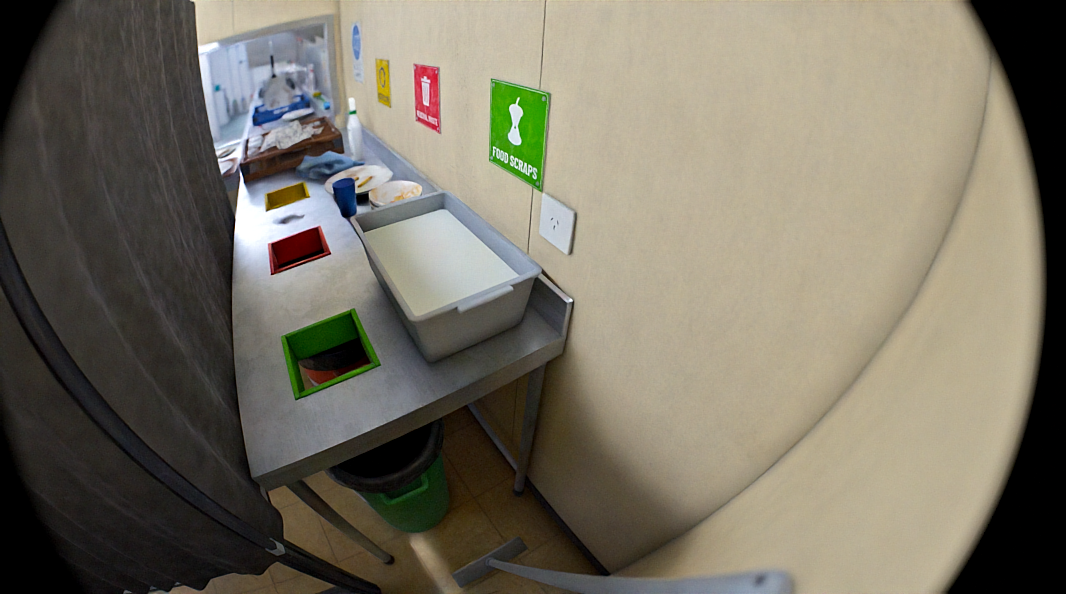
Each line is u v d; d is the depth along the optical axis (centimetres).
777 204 32.3
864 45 17.5
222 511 33.3
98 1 13.7
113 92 24.8
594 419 76.4
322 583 90.8
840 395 29.8
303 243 102.6
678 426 55.1
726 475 47.9
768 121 29.8
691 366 49.7
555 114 56.6
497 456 142.2
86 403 15.7
